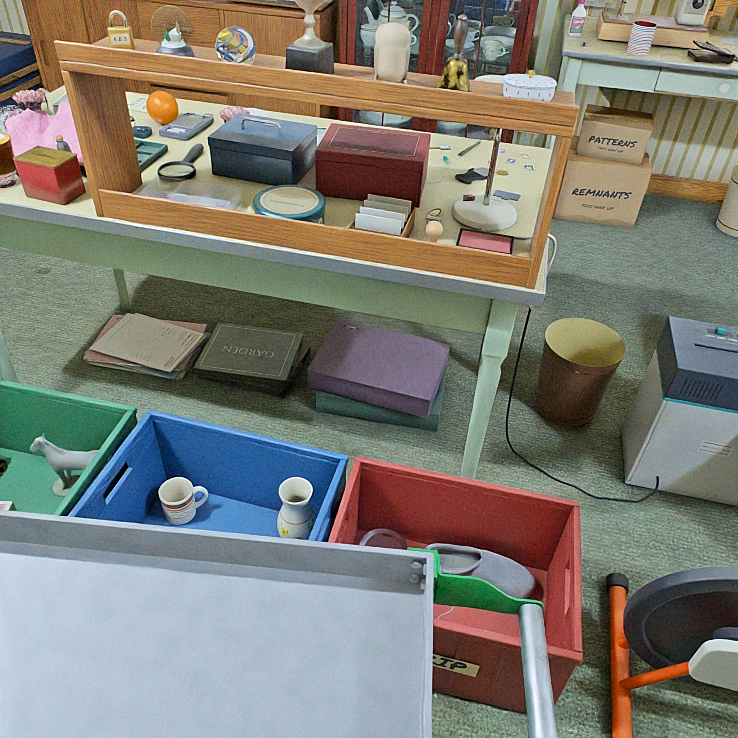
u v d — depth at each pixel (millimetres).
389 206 1306
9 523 768
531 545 1566
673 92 2491
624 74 2488
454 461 1886
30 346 2182
